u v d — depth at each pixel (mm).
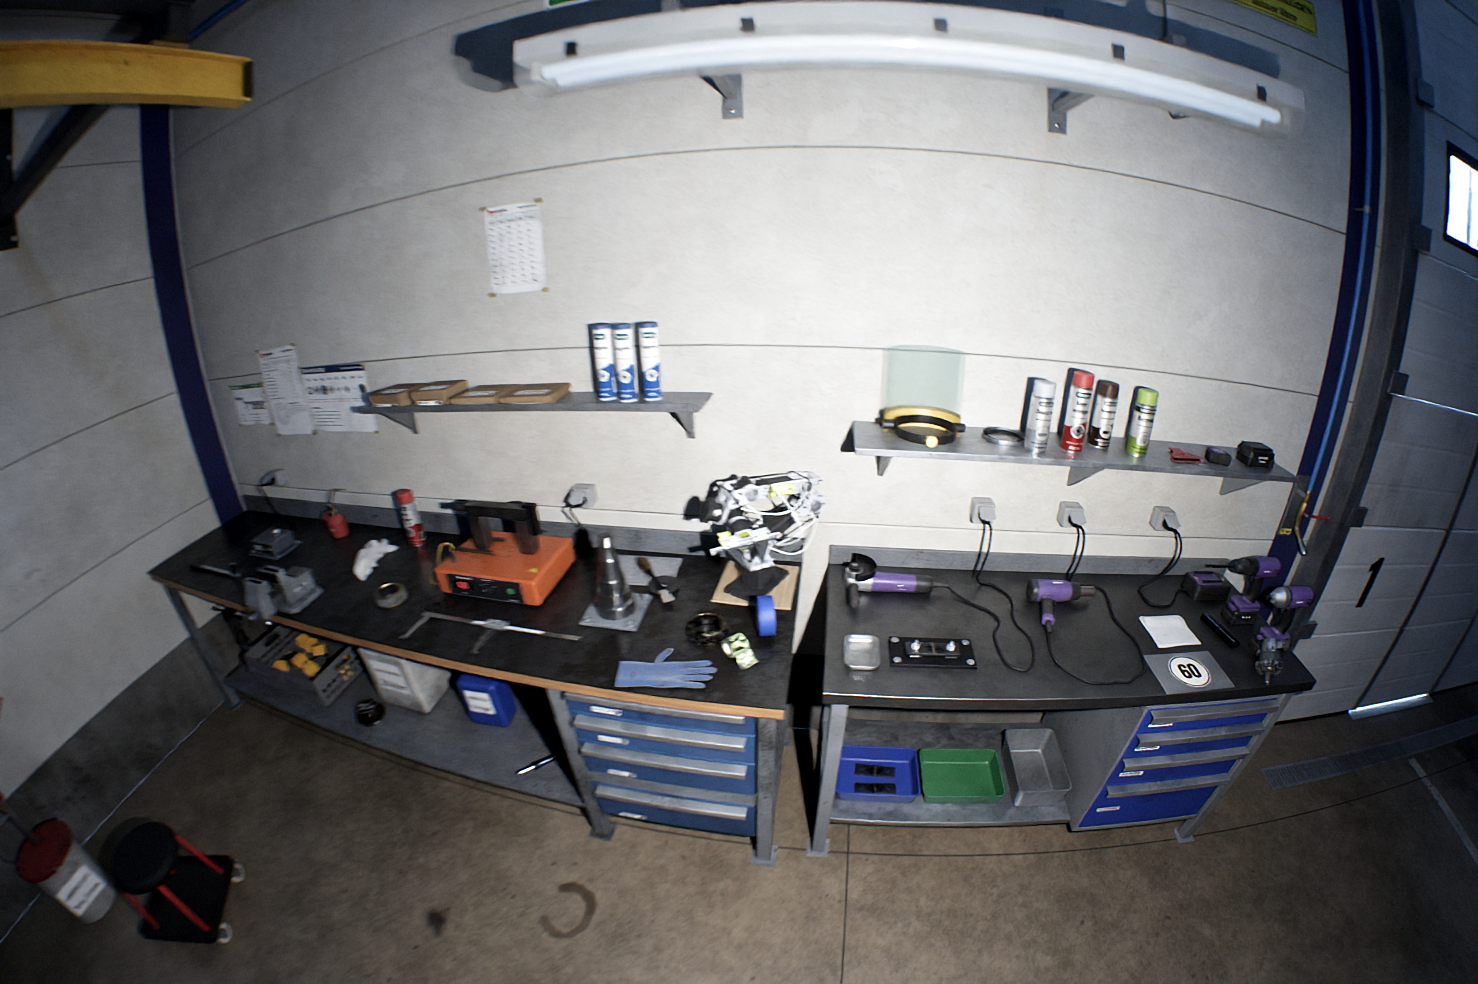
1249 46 941
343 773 1938
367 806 1806
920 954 1349
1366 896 957
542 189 1542
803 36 769
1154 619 1469
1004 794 1655
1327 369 1292
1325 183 1047
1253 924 1100
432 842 1706
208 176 1634
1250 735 1232
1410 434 1221
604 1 1258
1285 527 1546
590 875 1657
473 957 1314
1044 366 1530
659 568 1901
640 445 1864
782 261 1540
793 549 1912
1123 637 1435
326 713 2043
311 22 1317
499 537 1883
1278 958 944
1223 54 984
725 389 1734
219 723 2048
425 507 2146
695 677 1396
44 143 665
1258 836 1409
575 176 1513
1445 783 1153
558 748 2003
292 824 1643
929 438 1410
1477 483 1171
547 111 1431
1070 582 1613
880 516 1831
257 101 1471
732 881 1652
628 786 1637
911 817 1686
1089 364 1505
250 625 2436
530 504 1736
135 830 1045
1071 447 1424
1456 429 1137
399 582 1809
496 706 2030
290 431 2122
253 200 1665
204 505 2149
